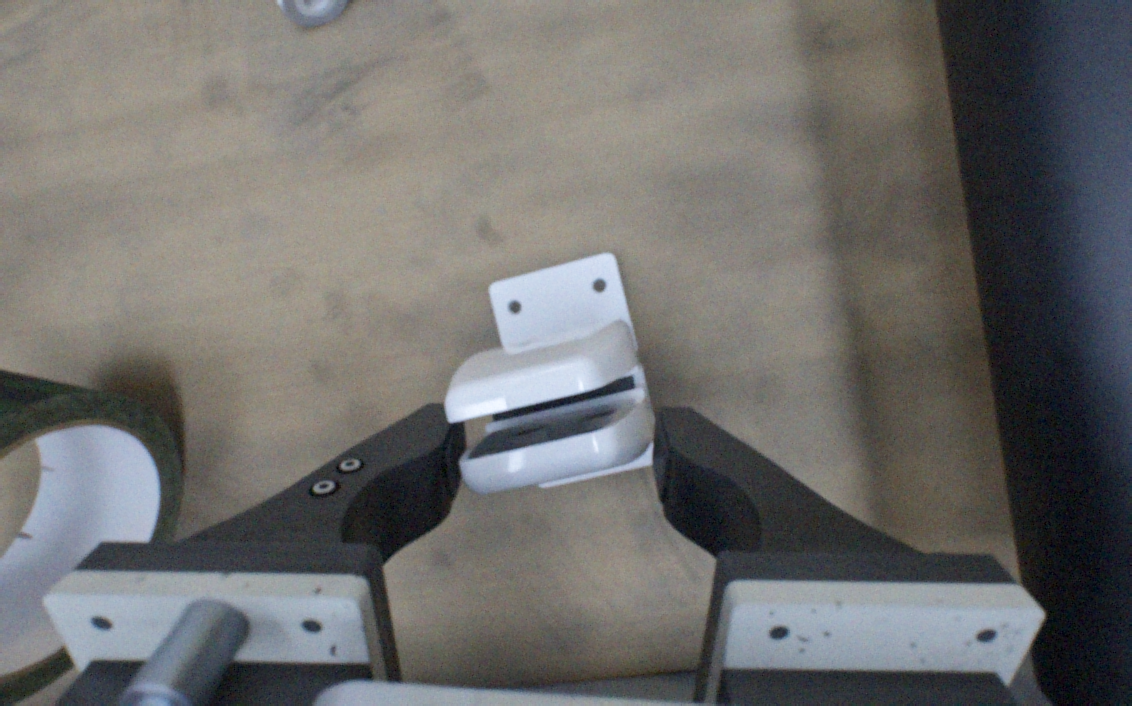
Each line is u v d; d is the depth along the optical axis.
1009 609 0.078
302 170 0.237
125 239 0.247
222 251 0.242
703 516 0.130
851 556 0.086
